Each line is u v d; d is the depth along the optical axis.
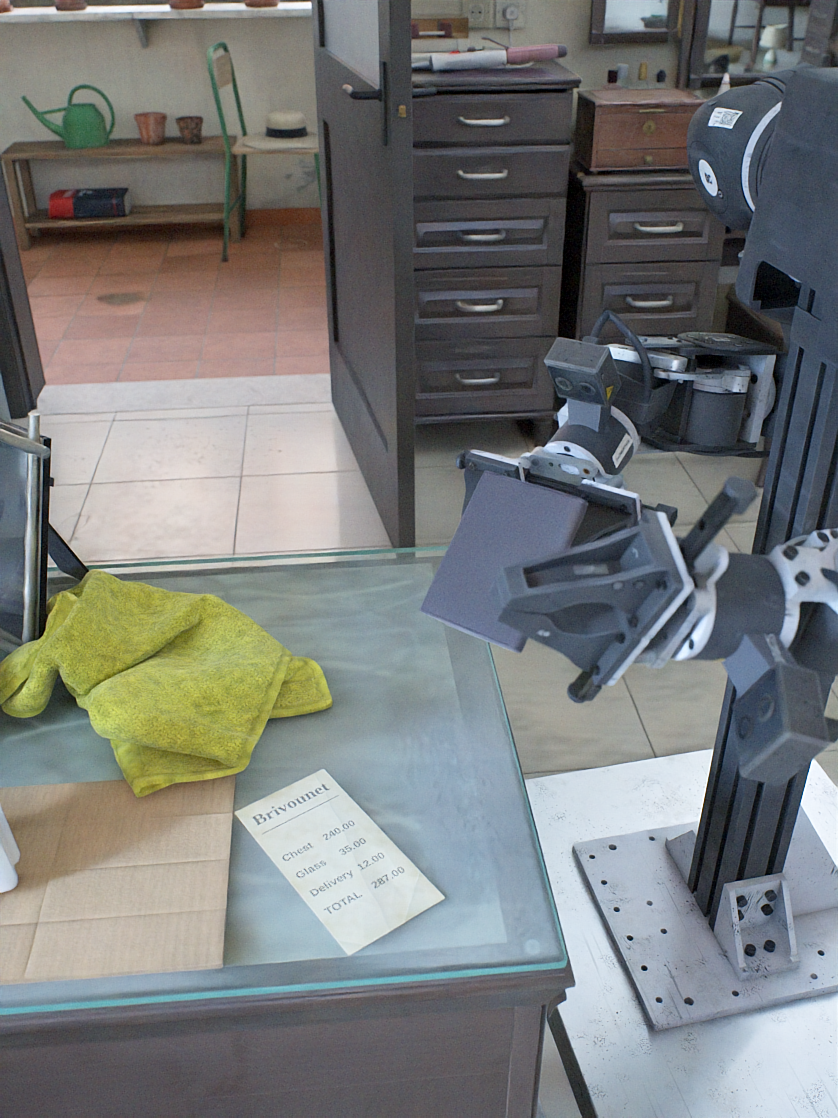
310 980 0.647
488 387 2.871
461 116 2.489
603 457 0.758
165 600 0.933
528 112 2.499
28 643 0.877
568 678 2.125
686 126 2.516
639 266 2.673
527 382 2.872
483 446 3.019
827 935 1.017
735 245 3.104
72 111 4.513
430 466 2.915
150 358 3.613
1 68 4.598
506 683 2.113
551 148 2.551
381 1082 0.695
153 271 4.453
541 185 2.592
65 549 0.959
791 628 0.525
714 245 2.662
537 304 2.762
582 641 0.523
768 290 0.785
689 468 2.899
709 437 0.847
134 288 4.262
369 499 2.758
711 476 2.859
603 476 0.756
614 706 2.051
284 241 4.833
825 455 0.749
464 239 2.612
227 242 4.515
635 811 1.172
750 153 0.752
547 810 1.174
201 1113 0.696
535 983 0.654
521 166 2.563
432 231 2.628
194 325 3.887
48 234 4.965
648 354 0.800
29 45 4.561
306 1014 0.648
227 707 0.821
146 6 4.494
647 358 0.763
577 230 2.694
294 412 3.226
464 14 2.732
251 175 4.940
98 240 4.868
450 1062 0.690
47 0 4.503
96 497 2.776
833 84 0.636
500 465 0.764
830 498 0.772
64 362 3.585
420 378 2.841
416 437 3.071
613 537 0.499
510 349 2.812
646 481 2.836
